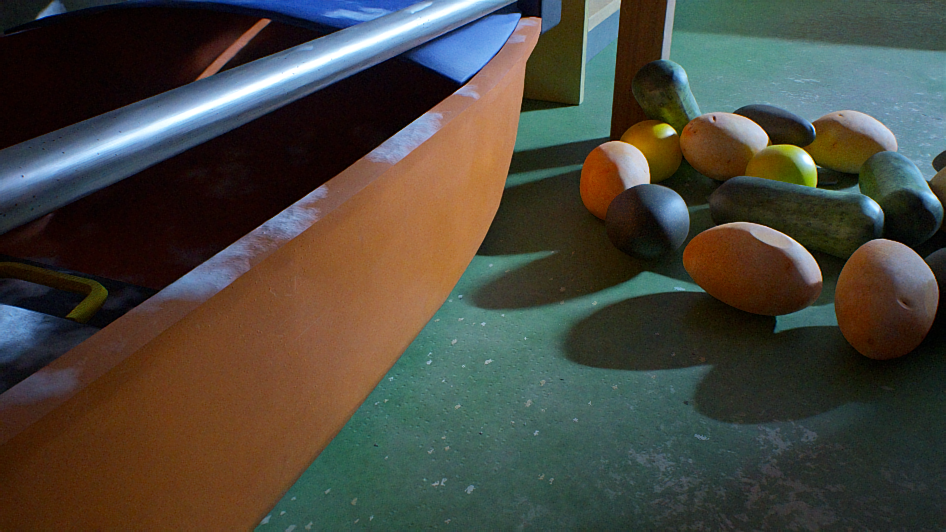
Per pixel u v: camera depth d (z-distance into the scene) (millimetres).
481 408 520
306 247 349
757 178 721
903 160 756
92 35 727
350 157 811
